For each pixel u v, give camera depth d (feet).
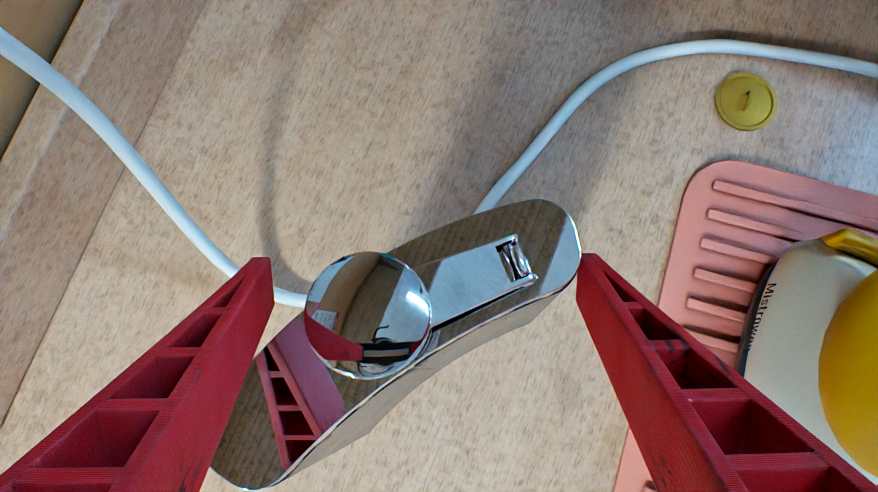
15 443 0.888
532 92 0.937
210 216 0.930
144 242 0.928
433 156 0.928
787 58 0.915
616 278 0.467
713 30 0.940
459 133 0.932
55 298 0.904
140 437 0.323
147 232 0.930
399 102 0.945
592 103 0.930
